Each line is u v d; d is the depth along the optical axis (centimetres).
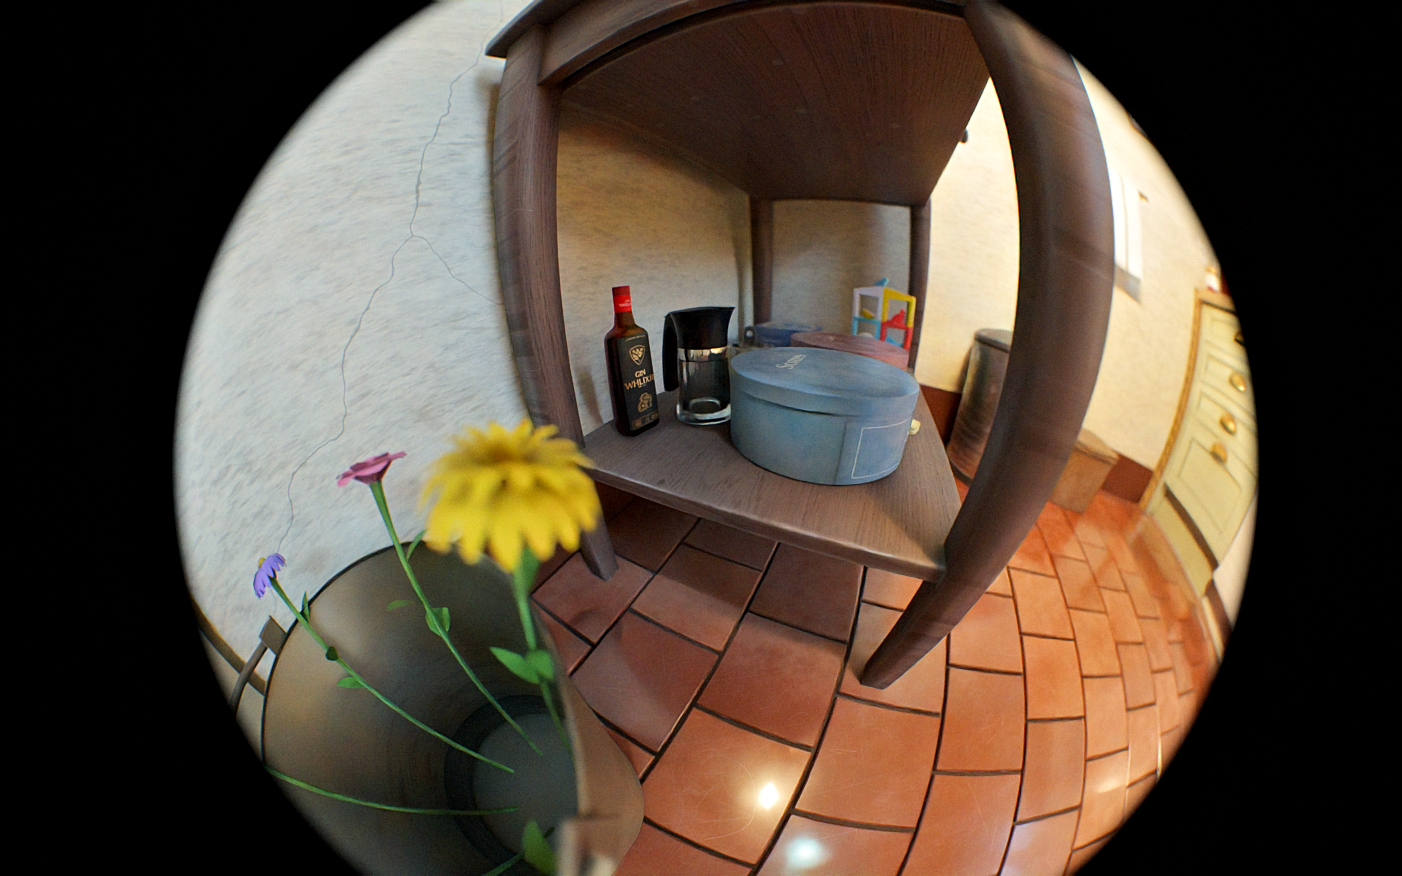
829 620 38.0
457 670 18.4
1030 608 31.0
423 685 15.3
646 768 22.3
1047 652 23.4
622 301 30.0
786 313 88.1
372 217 9.8
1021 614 30.8
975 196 41.9
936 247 56.8
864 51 7.1
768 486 28.0
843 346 45.4
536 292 23.6
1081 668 17.6
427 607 14.4
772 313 90.0
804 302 83.7
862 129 21.8
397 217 12.3
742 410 30.3
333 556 14.0
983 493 15.0
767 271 73.1
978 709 21.7
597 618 39.1
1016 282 48.4
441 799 8.8
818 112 20.0
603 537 42.1
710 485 28.4
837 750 22.8
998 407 14.1
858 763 20.9
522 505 7.9
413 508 23.7
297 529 9.9
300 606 8.7
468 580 16.0
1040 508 11.9
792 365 31.4
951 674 27.2
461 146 13.3
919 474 28.7
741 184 51.7
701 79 14.9
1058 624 26.2
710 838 15.3
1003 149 26.8
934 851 8.1
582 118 23.4
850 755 22.0
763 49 9.6
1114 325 31.0
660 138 28.6
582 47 7.2
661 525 55.9
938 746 20.0
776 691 30.2
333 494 14.3
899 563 20.0
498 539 7.3
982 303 57.6
